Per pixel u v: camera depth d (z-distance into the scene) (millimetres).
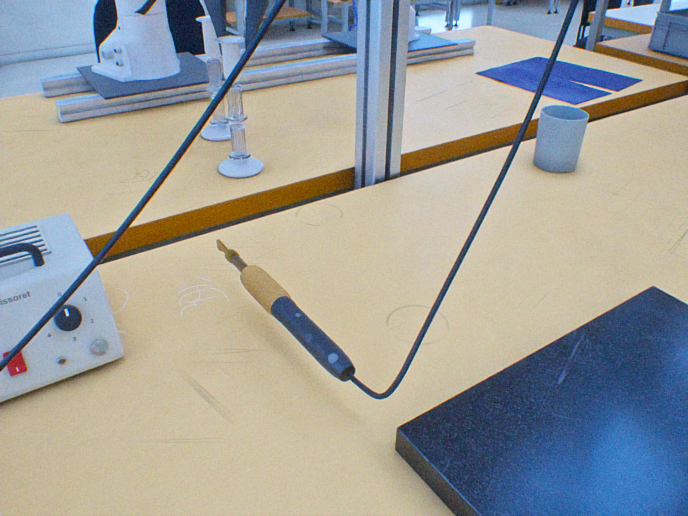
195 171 1045
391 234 866
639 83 1565
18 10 4420
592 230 884
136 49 1330
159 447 535
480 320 698
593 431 518
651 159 1121
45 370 583
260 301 641
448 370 626
